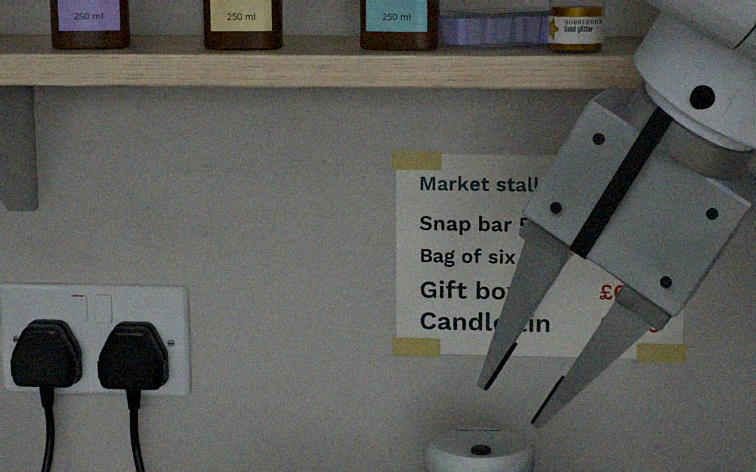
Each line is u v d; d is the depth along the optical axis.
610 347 0.824
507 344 0.849
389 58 0.925
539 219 0.801
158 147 1.141
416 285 1.138
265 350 1.164
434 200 1.124
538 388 1.146
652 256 0.782
